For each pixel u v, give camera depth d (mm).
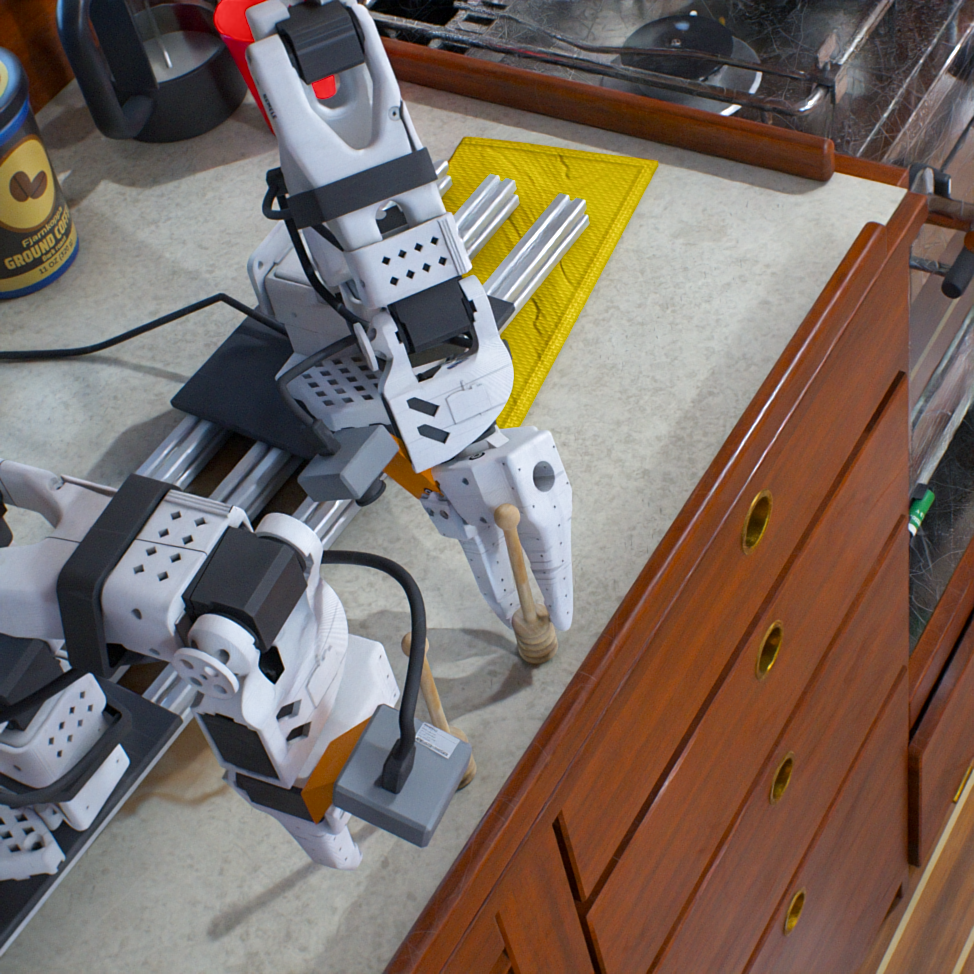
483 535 887
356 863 715
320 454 842
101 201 1214
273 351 1042
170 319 1078
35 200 1121
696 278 1069
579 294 1071
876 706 1401
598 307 1066
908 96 1305
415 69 1229
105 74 1141
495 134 1193
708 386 1009
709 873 1151
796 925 1385
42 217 1132
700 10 1455
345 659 648
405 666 914
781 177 1117
